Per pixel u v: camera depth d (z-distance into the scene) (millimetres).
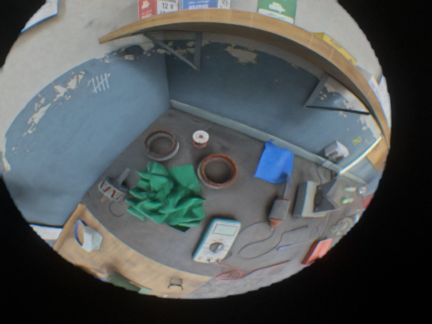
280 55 200
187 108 531
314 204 139
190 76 413
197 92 459
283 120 339
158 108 528
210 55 311
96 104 239
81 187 225
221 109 465
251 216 221
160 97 503
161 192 235
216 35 247
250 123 438
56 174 134
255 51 233
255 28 54
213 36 253
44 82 77
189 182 316
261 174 328
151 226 200
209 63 336
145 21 81
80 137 218
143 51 289
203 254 114
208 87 414
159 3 110
